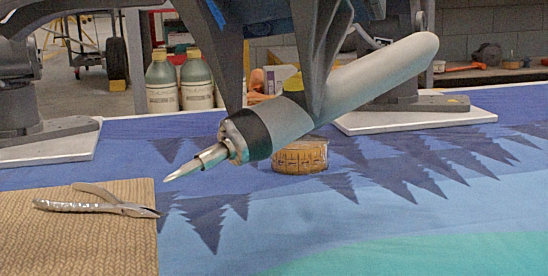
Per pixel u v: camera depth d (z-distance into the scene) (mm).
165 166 680
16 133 754
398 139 743
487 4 4736
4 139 748
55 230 513
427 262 434
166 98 1792
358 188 585
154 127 857
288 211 537
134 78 1697
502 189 565
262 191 589
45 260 459
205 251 467
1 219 542
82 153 710
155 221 523
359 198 560
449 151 686
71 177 657
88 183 597
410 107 834
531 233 471
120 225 518
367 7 456
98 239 492
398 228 492
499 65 4446
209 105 1826
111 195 564
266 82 2050
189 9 391
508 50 4853
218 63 403
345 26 416
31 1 397
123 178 646
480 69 4316
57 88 5647
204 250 469
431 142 724
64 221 532
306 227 502
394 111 841
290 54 4139
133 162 700
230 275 428
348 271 426
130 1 438
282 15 439
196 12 391
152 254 461
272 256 454
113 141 793
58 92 5443
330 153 700
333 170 640
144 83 1704
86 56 6699
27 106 761
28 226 524
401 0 764
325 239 478
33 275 436
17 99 750
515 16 4790
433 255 444
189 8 390
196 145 757
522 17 4800
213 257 457
